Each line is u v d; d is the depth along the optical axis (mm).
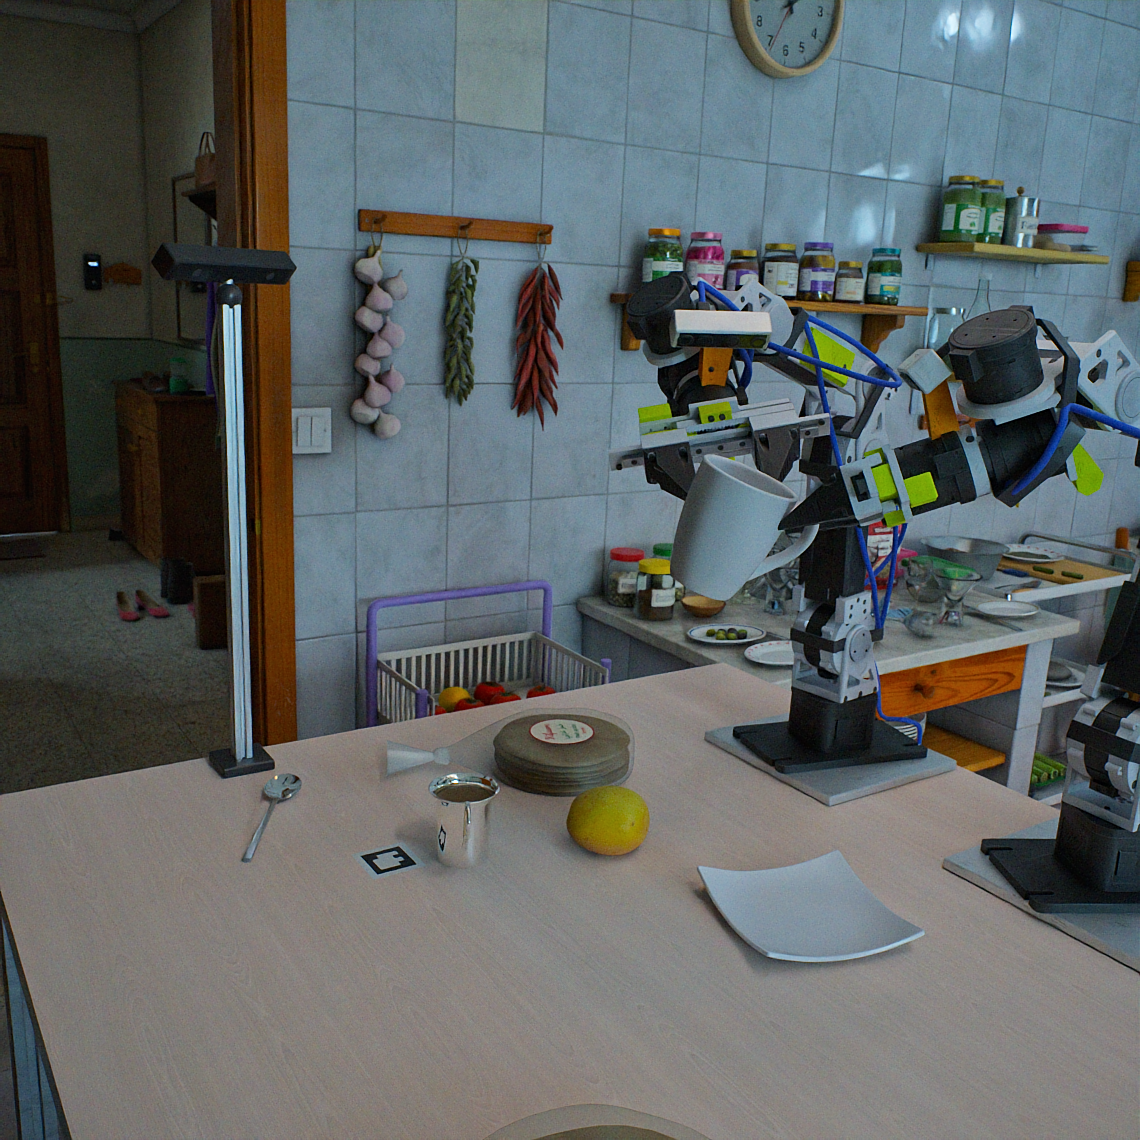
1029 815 1256
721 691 1616
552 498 2446
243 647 1260
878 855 1149
